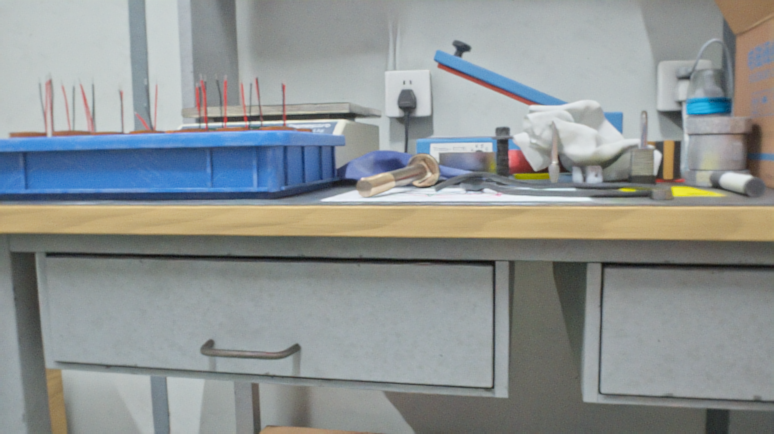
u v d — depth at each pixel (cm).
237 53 128.5
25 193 66.1
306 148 70.1
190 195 63.6
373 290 59.6
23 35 141.6
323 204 57.0
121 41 137.0
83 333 66.5
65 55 140.1
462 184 68.9
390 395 134.1
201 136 60.7
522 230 53.6
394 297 59.2
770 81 66.5
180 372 65.1
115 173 64.2
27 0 140.4
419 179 71.6
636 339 55.3
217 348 63.5
